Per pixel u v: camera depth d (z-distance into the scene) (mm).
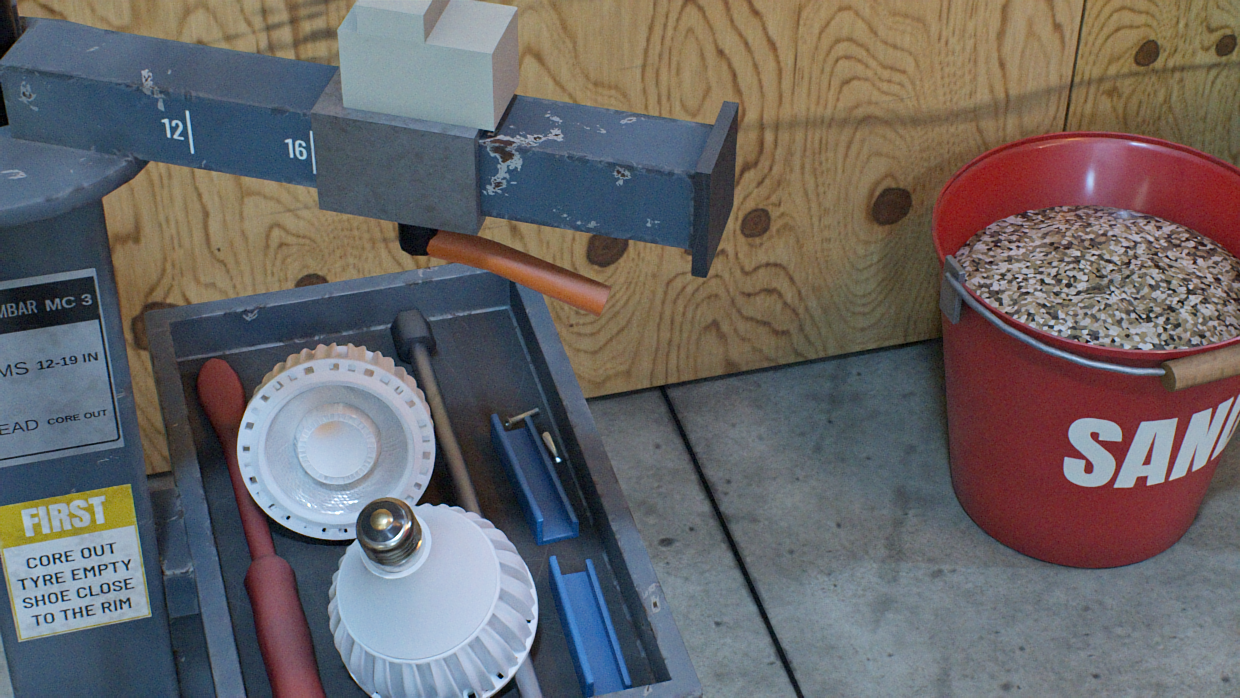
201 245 1845
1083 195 1964
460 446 1206
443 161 900
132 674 1139
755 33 1865
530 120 909
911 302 2093
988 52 1942
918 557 1927
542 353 1245
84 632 1114
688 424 2050
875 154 1976
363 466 1151
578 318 1997
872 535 1946
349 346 1149
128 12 1703
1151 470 1828
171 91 920
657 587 1110
